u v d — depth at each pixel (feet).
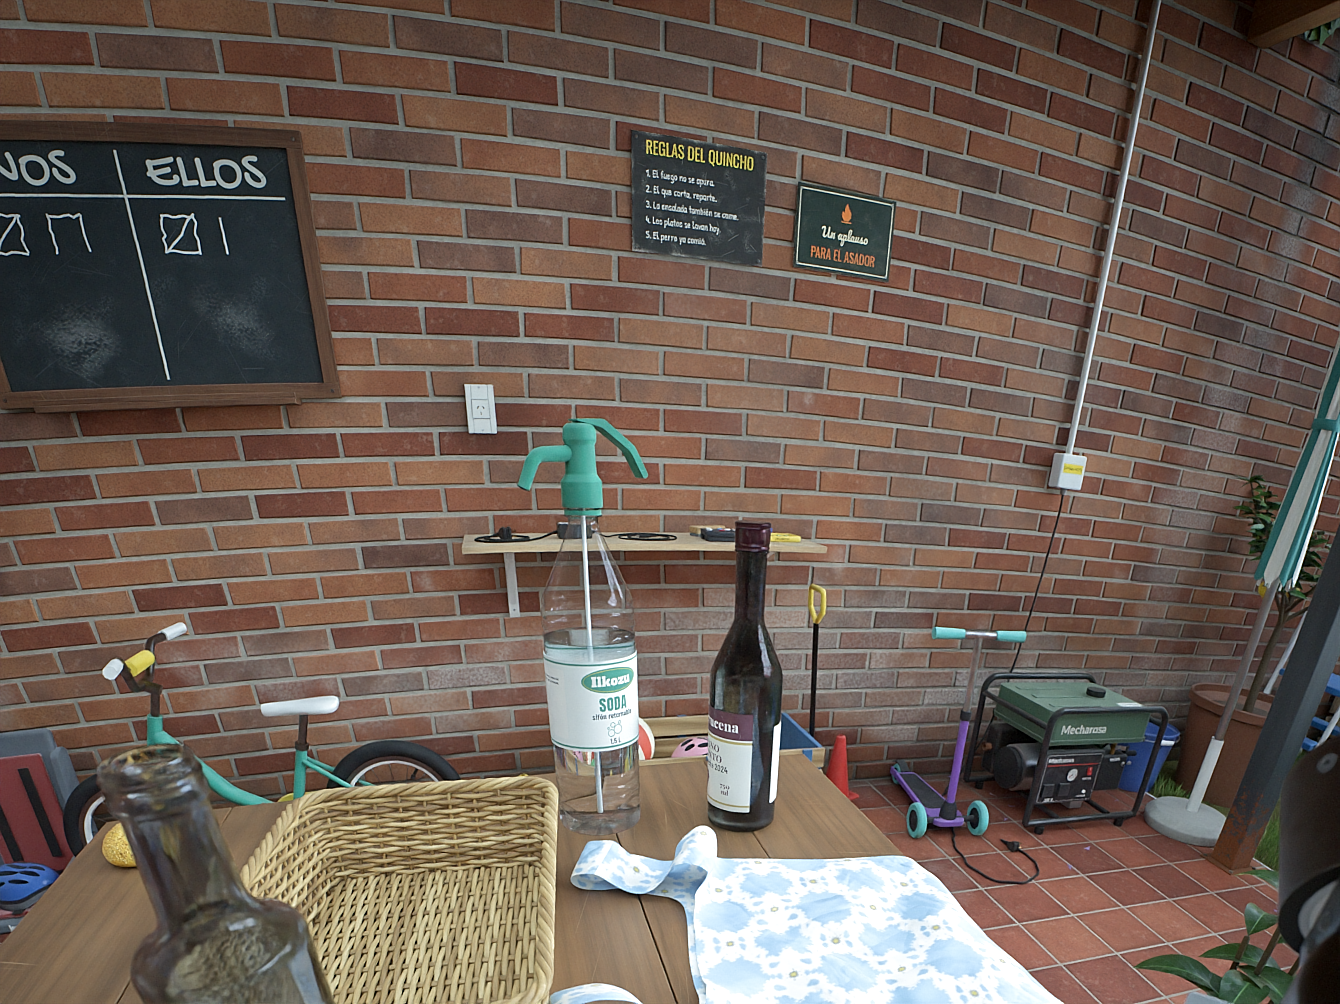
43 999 1.647
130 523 5.464
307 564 6.126
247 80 4.215
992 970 1.926
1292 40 5.877
